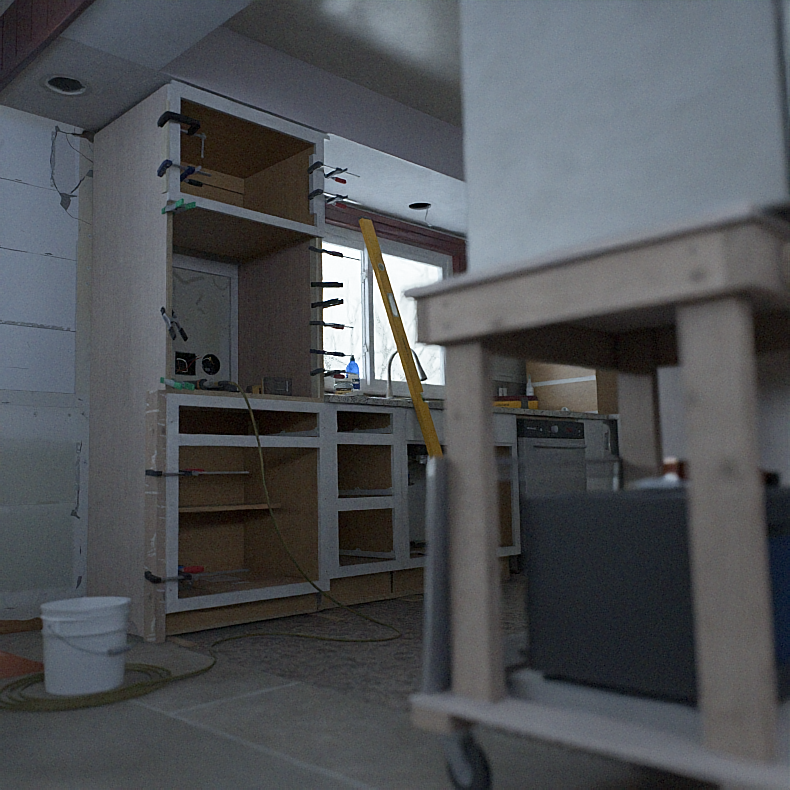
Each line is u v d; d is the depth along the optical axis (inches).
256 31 133.86
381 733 73.06
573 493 58.59
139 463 125.07
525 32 56.87
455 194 179.57
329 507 140.48
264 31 133.91
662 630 50.11
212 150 147.21
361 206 186.13
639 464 76.27
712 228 45.36
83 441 137.60
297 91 141.96
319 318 142.55
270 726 75.87
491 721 53.33
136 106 132.37
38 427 132.61
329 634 120.21
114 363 132.91
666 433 83.02
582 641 54.04
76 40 114.17
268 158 151.41
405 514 153.07
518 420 179.28
